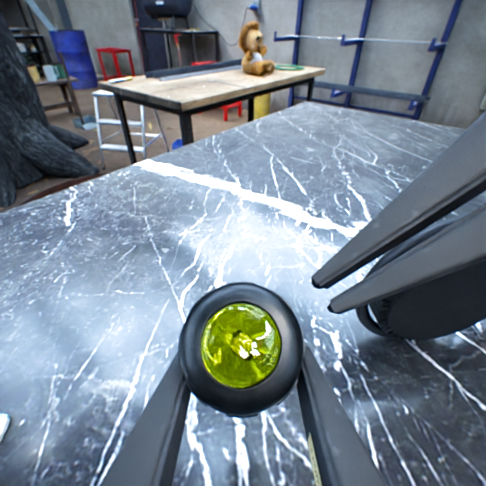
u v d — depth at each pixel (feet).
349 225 1.366
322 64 10.958
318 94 11.599
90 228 1.324
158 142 10.408
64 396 0.740
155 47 16.270
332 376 0.789
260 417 0.706
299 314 0.953
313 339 0.880
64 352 0.836
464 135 0.293
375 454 0.649
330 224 1.371
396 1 8.769
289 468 0.627
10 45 6.923
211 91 4.266
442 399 0.744
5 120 6.933
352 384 0.773
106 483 0.203
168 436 0.241
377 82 10.107
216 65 5.996
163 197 1.557
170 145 10.182
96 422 0.693
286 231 1.322
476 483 0.610
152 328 0.904
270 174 1.799
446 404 0.735
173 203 1.509
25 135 7.252
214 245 1.236
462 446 0.662
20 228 1.317
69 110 13.311
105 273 1.094
